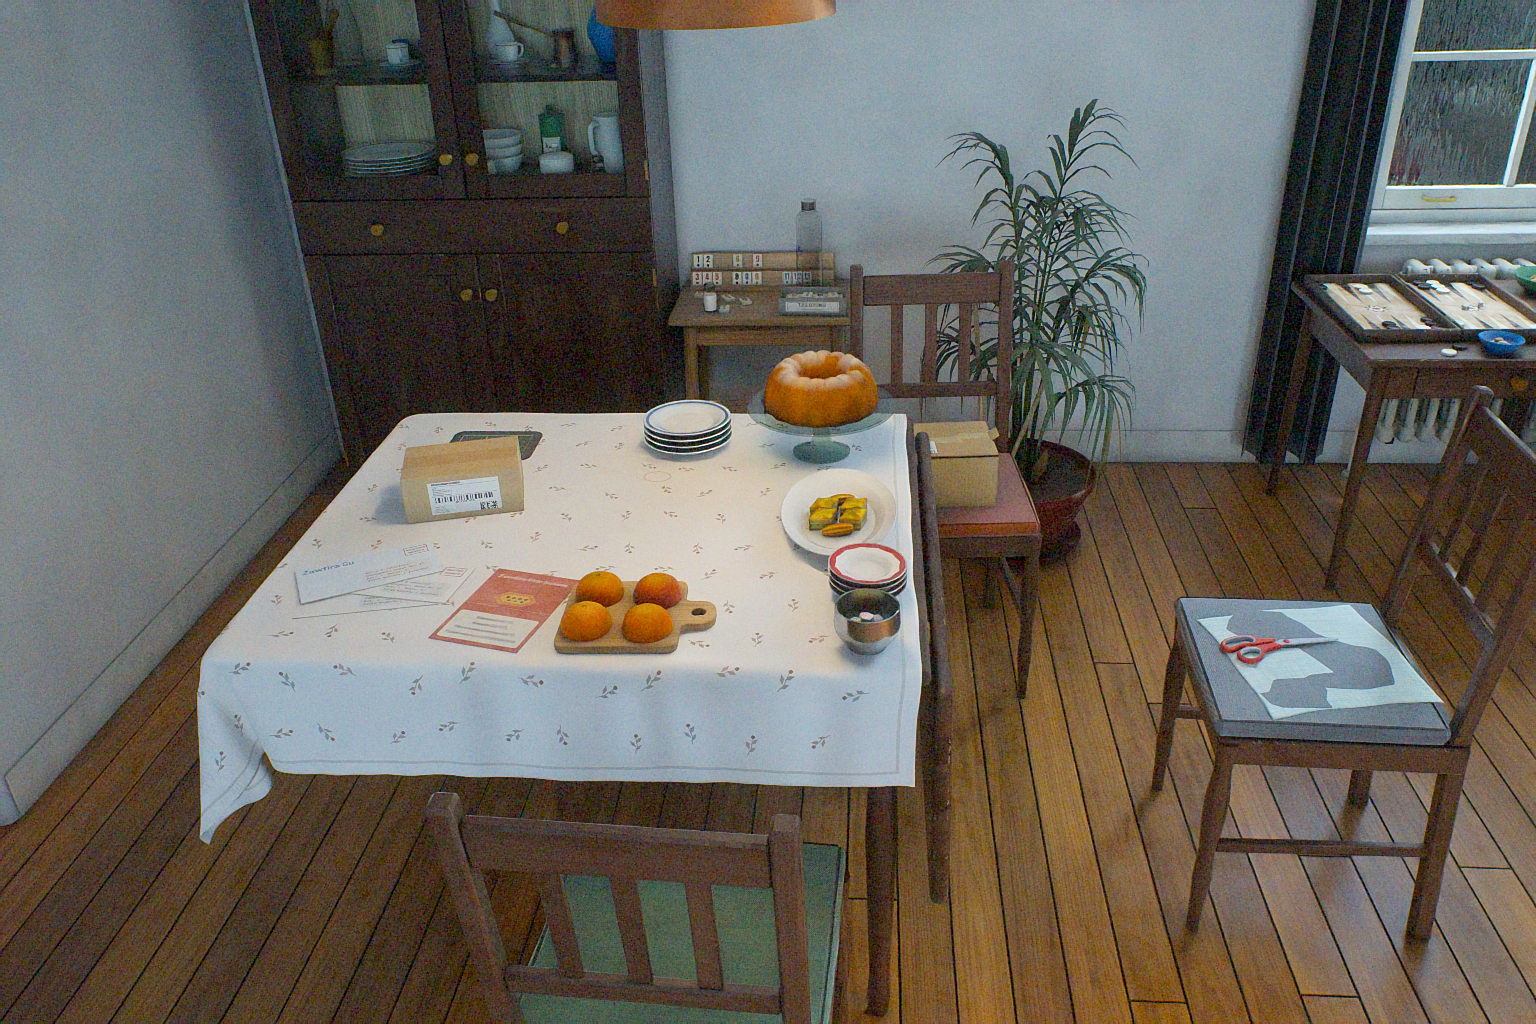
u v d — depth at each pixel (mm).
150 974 2209
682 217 3686
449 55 3126
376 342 3519
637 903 1285
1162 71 3391
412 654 1761
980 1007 2090
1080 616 3161
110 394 2895
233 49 3440
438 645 1781
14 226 2566
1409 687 2071
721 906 1682
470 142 3227
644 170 3227
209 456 3332
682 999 1369
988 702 2845
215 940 2280
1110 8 3326
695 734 1744
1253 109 3420
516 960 2212
